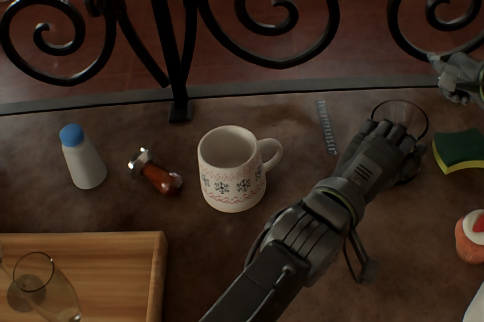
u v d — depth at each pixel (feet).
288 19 2.967
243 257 2.586
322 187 2.002
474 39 3.030
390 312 2.323
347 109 3.143
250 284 1.737
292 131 3.071
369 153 2.074
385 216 2.653
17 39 7.526
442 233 2.552
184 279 2.537
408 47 3.079
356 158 2.075
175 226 2.735
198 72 6.555
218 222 2.727
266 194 2.810
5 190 2.992
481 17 6.879
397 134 2.141
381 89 3.230
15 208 2.900
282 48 6.706
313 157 2.937
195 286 2.508
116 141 3.151
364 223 2.640
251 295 1.717
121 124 3.237
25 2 2.834
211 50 6.807
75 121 3.298
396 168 2.079
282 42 6.784
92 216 2.819
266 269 1.765
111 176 2.984
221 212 2.764
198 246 2.648
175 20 7.320
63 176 3.018
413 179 2.779
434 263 2.452
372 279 1.949
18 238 2.613
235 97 3.291
